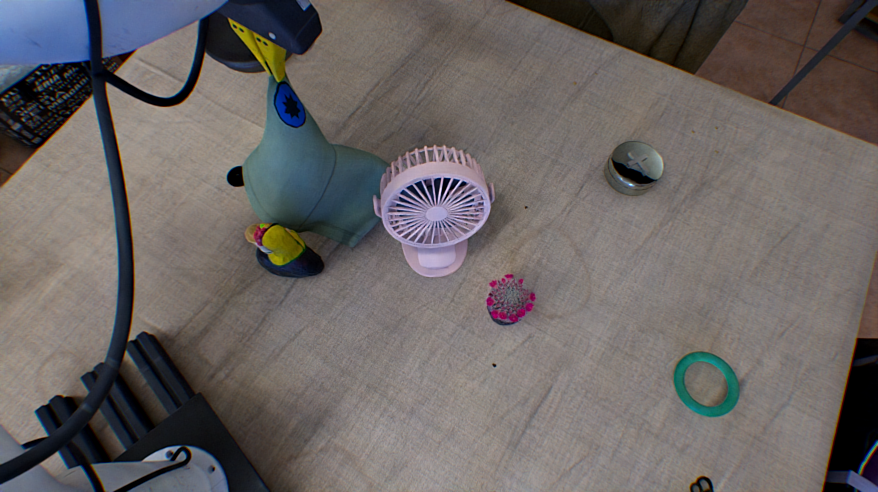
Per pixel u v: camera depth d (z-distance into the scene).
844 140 0.828
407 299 0.729
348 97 0.860
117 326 0.188
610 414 0.672
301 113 0.569
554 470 0.646
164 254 0.752
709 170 0.811
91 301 0.725
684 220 0.778
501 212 0.781
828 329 0.715
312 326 0.713
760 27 1.919
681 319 0.720
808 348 0.706
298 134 0.583
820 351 0.704
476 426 0.665
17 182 0.791
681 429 0.666
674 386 0.679
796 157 0.821
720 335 0.712
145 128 0.834
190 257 0.750
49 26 0.193
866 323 1.498
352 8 0.934
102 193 0.789
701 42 0.986
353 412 0.671
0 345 0.701
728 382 0.679
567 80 0.876
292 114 0.559
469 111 0.851
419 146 0.825
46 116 1.642
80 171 0.803
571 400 0.678
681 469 0.648
